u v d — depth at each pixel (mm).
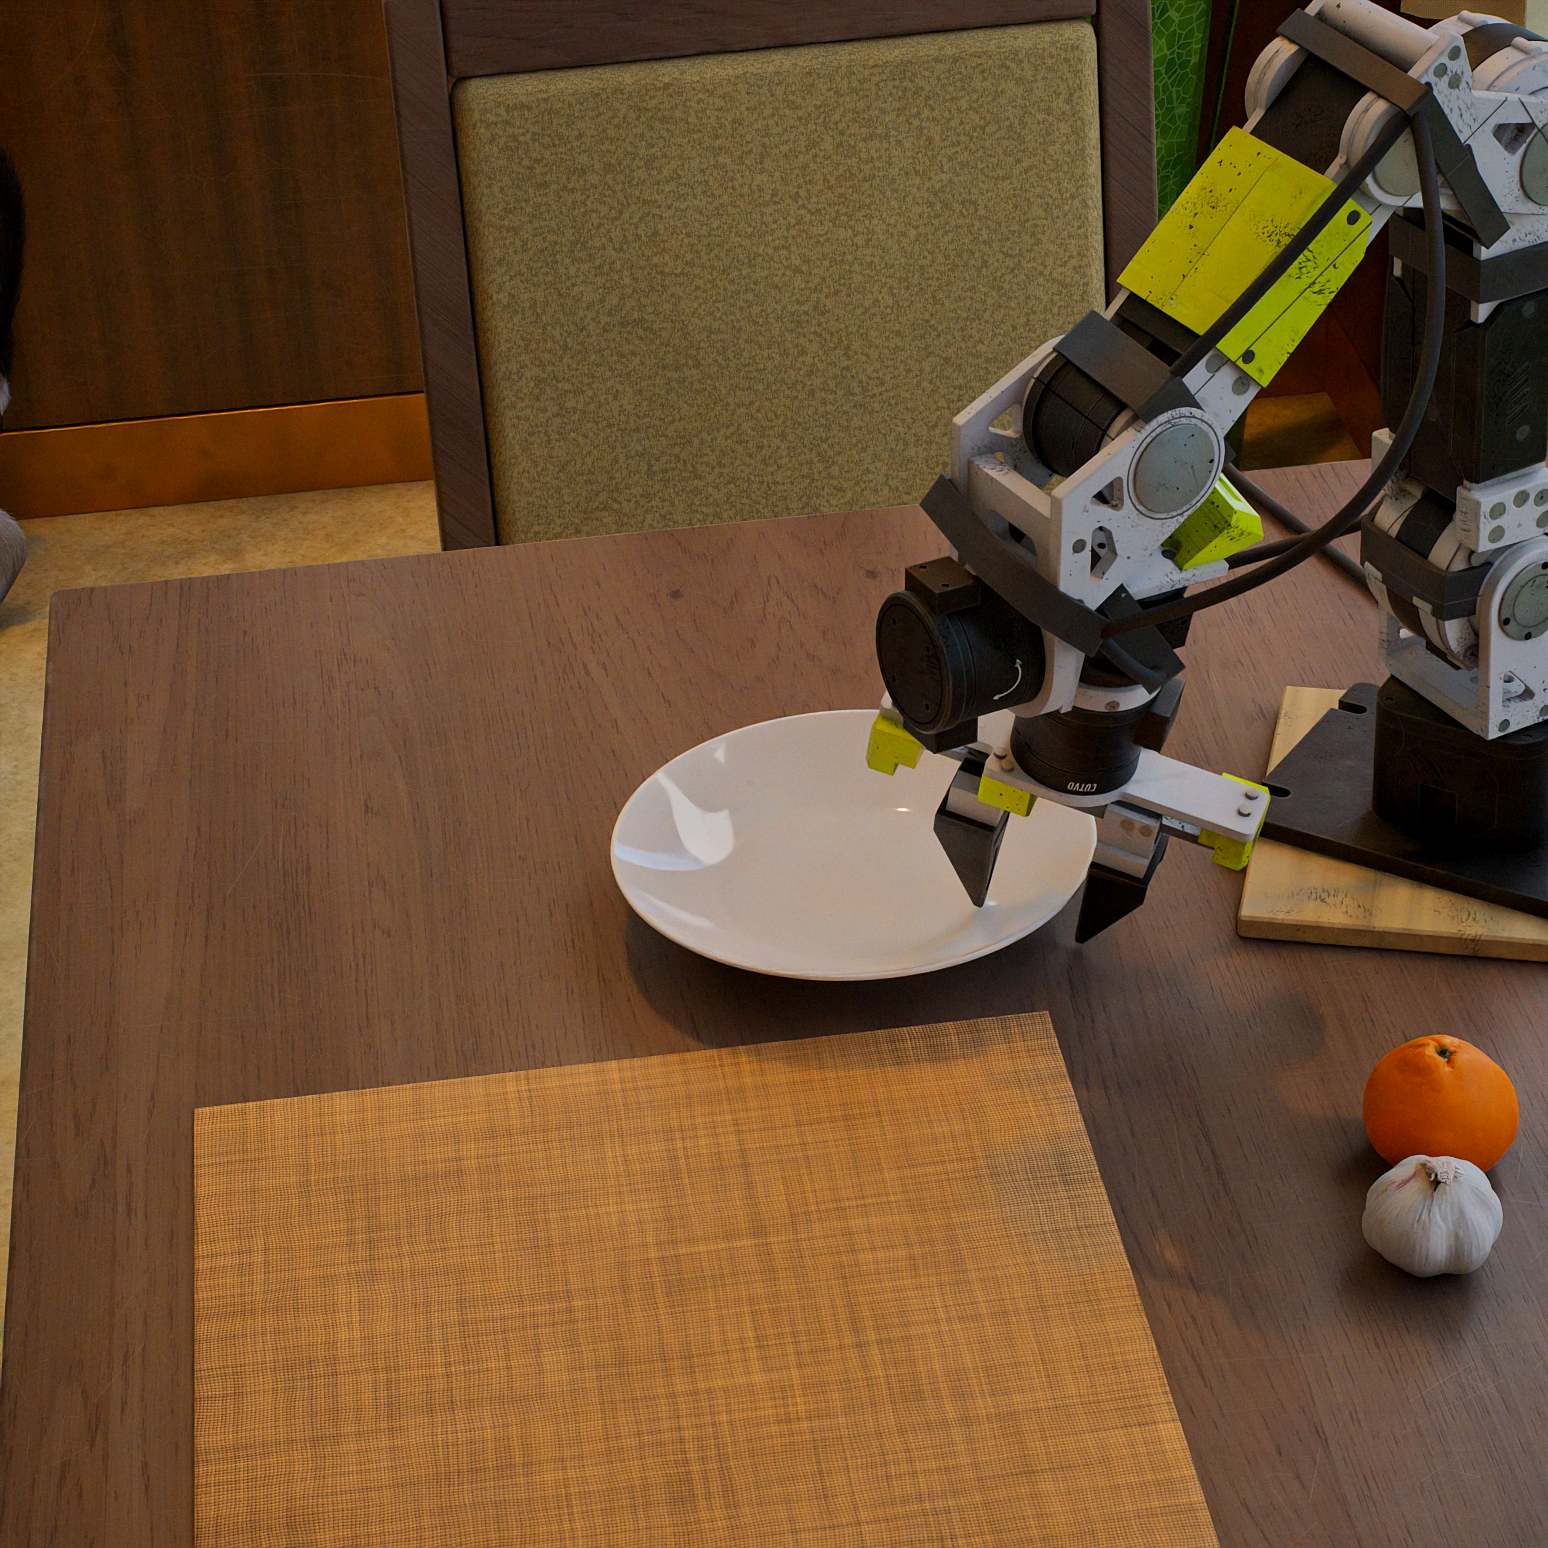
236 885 1728
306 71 3433
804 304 2276
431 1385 1438
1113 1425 1407
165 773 1810
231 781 1802
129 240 3491
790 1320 1462
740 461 2307
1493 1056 1590
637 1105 1579
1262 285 1457
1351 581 1926
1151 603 1519
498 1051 1616
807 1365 1440
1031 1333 1451
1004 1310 1463
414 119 2202
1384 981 1637
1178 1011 1624
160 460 3606
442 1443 1411
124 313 3527
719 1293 1477
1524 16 2933
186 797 1792
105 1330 1473
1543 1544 1350
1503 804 1665
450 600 1940
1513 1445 1393
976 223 2274
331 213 3506
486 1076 1599
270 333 3558
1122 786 1598
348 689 1870
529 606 1932
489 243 2231
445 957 1675
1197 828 1615
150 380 3565
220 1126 1576
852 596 1930
